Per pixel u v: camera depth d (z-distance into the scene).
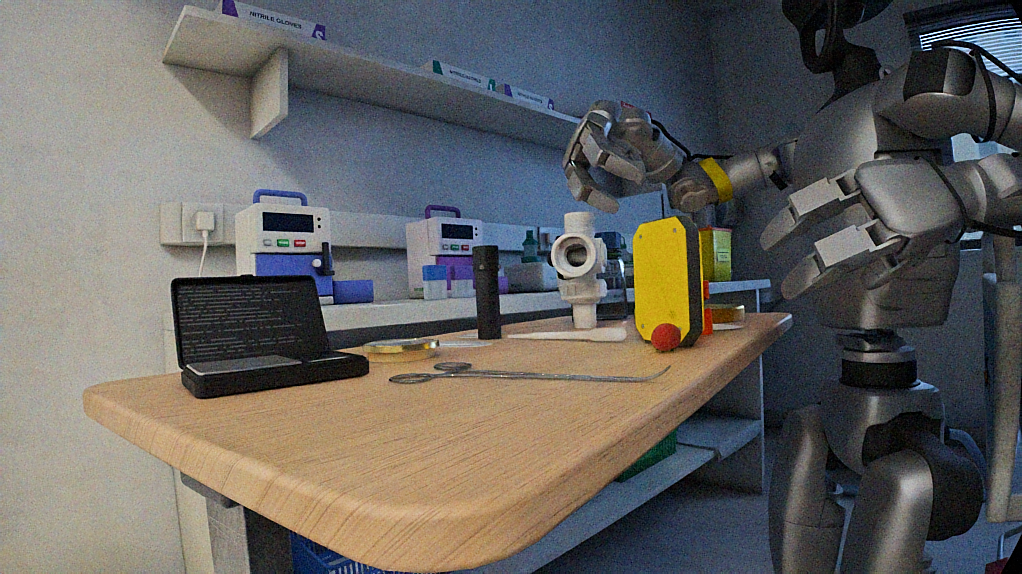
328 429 0.219
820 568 0.669
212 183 1.107
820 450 0.665
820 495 0.663
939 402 0.524
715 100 3.077
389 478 0.156
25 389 0.841
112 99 0.967
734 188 0.773
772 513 0.718
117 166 0.973
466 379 0.328
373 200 1.391
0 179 0.825
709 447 1.691
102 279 0.948
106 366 0.944
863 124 0.514
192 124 1.080
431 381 0.328
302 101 1.263
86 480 0.900
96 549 0.897
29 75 0.856
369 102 1.380
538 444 0.184
